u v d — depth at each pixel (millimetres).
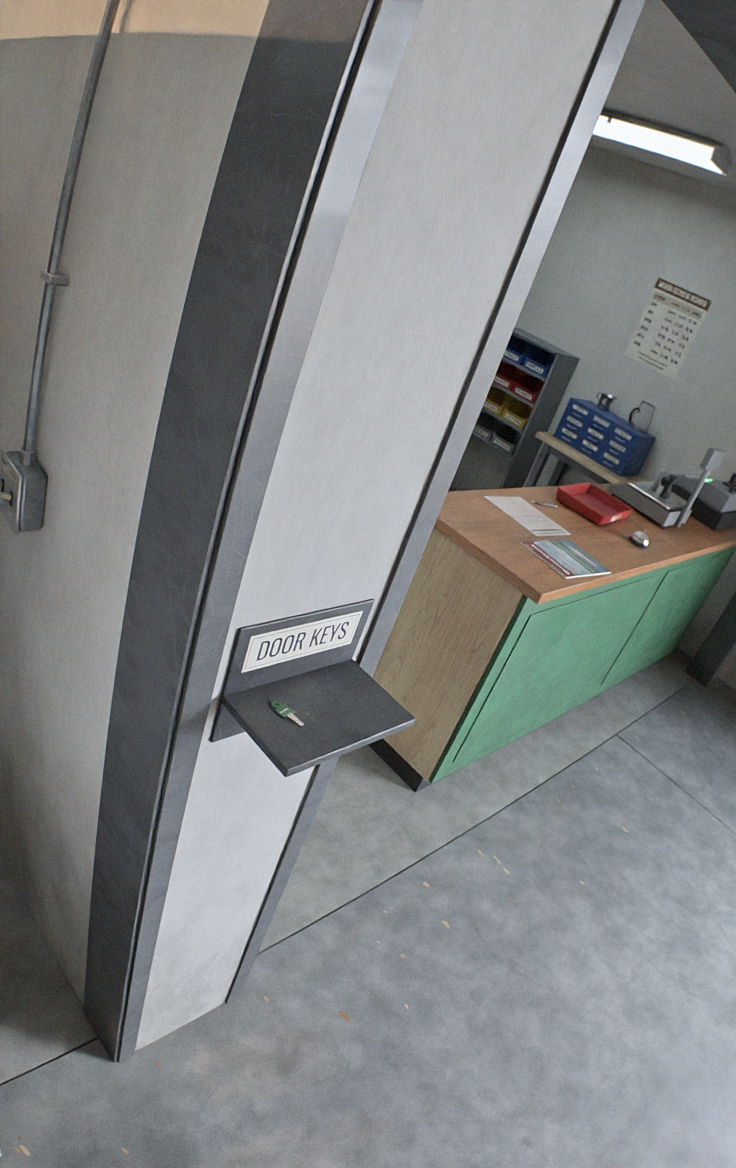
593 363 4552
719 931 2490
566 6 603
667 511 3085
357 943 2019
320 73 535
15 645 1350
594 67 677
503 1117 1674
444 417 910
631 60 2200
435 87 584
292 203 588
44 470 1096
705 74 2006
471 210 715
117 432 896
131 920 1161
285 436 748
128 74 762
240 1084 1559
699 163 2943
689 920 2497
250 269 643
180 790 999
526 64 627
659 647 3824
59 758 1278
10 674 1411
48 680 1240
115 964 1285
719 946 2423
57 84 907
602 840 2735
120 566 948
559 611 2388
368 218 639
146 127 749
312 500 838
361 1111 1591
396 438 872
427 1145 1559
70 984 1619
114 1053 1468
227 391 698
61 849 1394
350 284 677
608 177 4160
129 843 1087
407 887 2255
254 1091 1555
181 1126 1425
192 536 787
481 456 5332
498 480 5268
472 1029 1883
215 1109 1486
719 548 3310
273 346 656
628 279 4247
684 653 4466
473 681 2343
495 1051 1841
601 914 2402
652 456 4401
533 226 783
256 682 973
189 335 730
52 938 1634
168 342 778
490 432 4900
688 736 3618
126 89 770
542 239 808
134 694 963
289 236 598
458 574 2309
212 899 1302
